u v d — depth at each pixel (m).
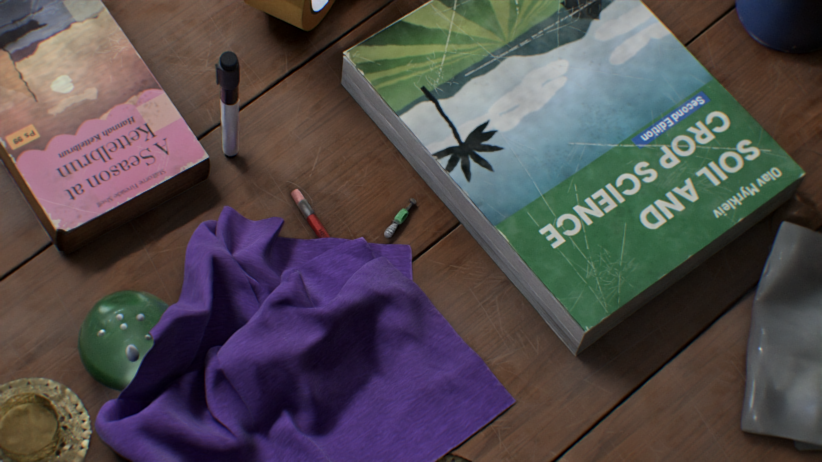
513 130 1.258
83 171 1.229
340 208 1.264
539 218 1.226
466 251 1.256
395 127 1.270
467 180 1.234
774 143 1.271
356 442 1.183
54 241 1.227
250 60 1.315
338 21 1.337
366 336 1.203
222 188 1.264
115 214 1.225
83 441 1.170
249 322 1.176
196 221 1.251
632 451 1.197
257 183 1.268
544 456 1.191
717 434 1.208
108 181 1.227
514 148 1.251
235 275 1.196
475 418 1.198
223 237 1.224
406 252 1.251
